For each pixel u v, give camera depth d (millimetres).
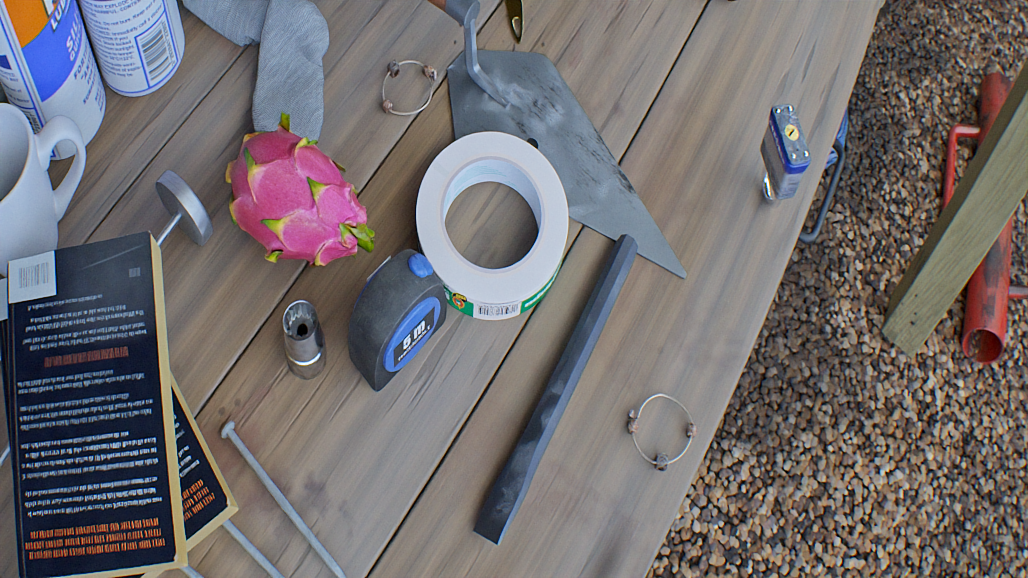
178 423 601
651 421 625
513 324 666
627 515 595
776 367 1567
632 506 597
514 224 705
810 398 1534
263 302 682
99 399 559
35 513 528
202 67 789
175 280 693
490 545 591
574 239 700
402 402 642
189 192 666
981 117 1745
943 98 1838
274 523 604
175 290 689
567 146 733
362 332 613
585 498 602
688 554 1422
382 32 798
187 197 665
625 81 765
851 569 1378
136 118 767
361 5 813
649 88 761
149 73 761
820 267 1655
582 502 601
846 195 1730
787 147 641
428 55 784
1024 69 1125
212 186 731
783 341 1591
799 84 758
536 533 593
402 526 600
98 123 759
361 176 730
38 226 653
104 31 720
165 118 765
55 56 678
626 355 650
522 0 811
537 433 608
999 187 1201
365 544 596
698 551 1422
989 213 1242
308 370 642
